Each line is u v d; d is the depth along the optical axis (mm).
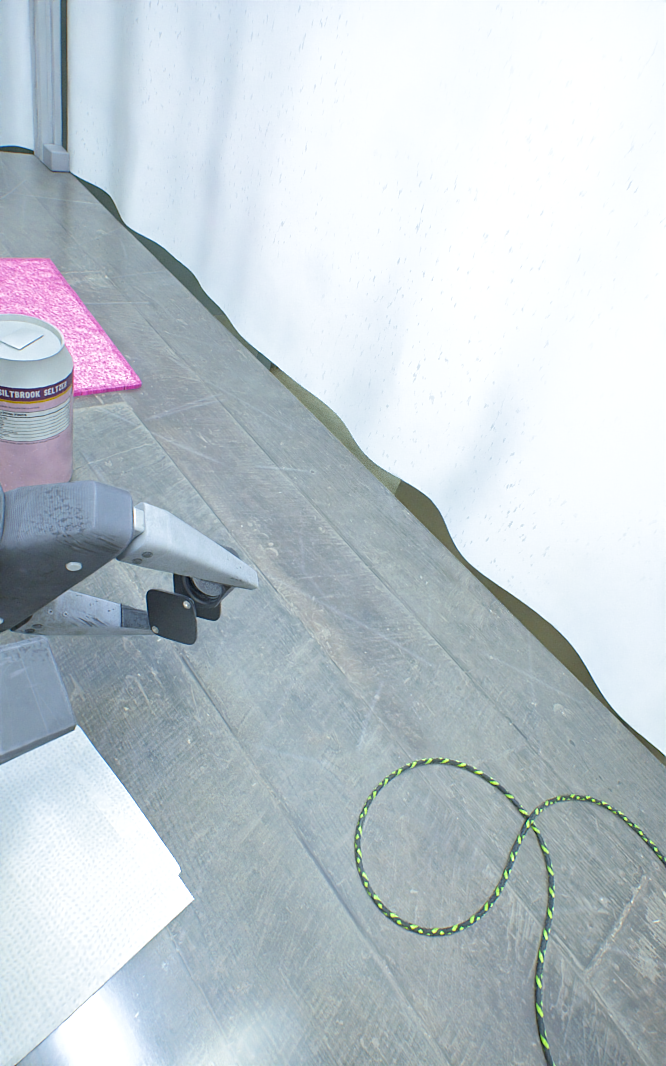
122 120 790
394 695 426
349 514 547
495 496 511
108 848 301
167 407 578
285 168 590
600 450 440
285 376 2162
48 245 730
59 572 243
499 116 426
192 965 285
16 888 278
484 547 533
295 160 579
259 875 320
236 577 299
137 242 808
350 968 303
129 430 538
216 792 344
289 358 673
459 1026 300
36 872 285
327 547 509
